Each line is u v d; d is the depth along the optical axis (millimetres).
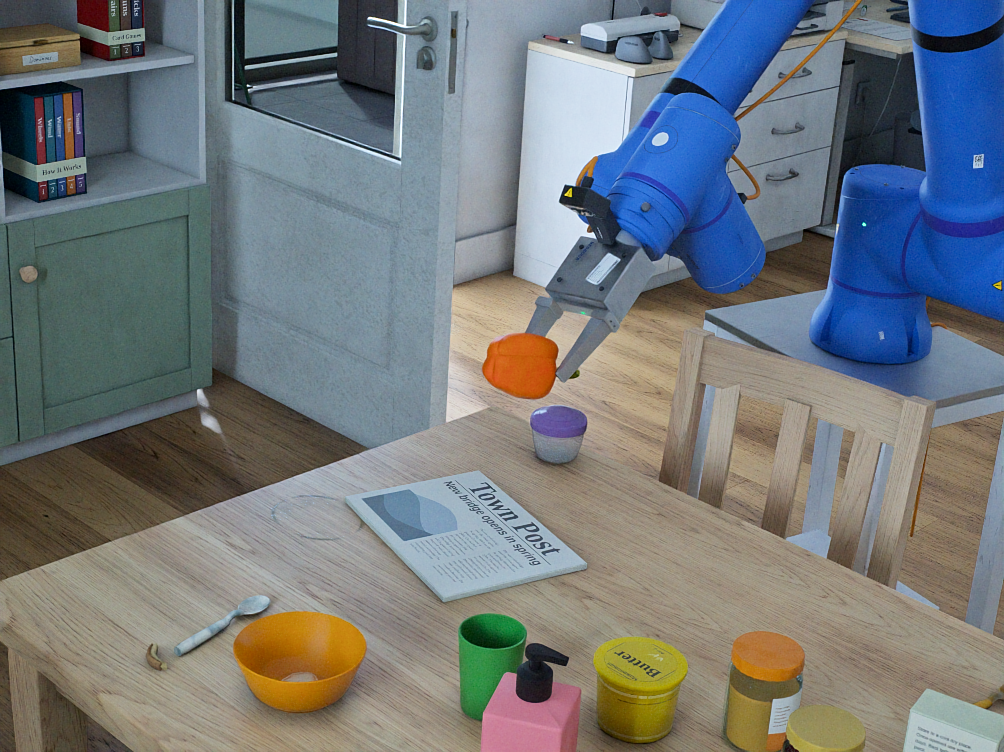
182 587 1988
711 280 2128
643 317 5034
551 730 1554
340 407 4106
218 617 1931
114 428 4088
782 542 2181
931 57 2342
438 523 2154
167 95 3992
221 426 4158
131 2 3765
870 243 2659
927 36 2324
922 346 2729
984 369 2718
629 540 2161
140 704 1765
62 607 1931
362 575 2039
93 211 3772
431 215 3706
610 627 1963
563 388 4504
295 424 4194
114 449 4005
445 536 2124
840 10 5434
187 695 1785
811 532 3134
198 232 4002
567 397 4451
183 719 1745
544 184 5113
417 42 3606
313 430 4169
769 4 2232
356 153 3839
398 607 1975
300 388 4204
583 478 2318
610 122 4868
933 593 3604
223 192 4254
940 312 5230
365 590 2006
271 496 2213
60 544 3573
